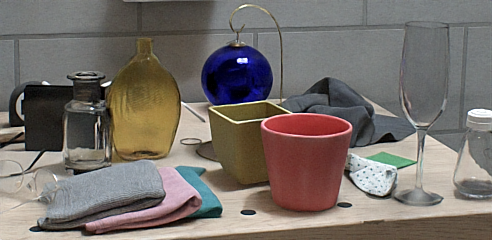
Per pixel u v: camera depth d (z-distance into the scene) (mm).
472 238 1167
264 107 1301
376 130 1507
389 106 1777
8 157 1339
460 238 1162
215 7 1655
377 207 1168
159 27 1636
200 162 1332
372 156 1365
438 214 1150
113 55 1623
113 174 1172
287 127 1210
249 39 1682
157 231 1078
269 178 1167
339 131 1190
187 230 1082
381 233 1132
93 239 1051
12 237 1053
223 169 1303
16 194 1190
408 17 1755
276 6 1684
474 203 1188
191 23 1649
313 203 1143
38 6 1576
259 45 1689
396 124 1543
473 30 1794
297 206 1145
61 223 1075
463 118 1822
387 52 1756
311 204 1143
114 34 1617
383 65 1759
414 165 1337
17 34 1575
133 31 1625
